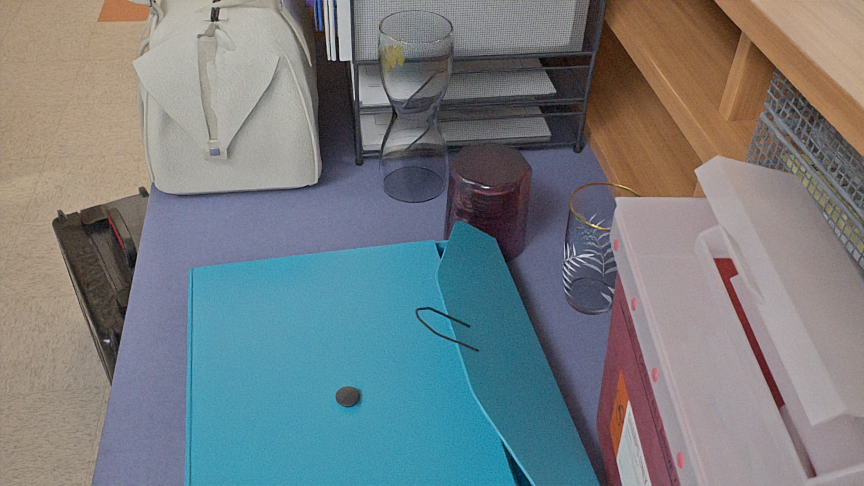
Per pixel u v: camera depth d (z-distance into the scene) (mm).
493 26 848
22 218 2242
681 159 921
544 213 869
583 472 570
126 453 626
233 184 858
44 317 1963
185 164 835
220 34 759
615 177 892
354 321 676
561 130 995
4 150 2483
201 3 788
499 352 615
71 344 1901
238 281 708
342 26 825
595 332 738
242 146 828
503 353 618
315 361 642
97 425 1731
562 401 626
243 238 822
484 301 661
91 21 3154
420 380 631
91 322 1543
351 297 698
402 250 747
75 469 1649
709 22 843
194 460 570
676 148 938
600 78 1057
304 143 838
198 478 559
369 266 729
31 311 1977
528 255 816
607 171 915
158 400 664
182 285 767
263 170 856
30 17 3160
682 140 951
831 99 468
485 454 581
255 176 856
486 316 643
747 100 685
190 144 823
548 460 551
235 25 767
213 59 769
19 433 1711
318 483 559
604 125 971
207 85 782
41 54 2943
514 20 841
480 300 657
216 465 567
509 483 564
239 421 596
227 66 773
